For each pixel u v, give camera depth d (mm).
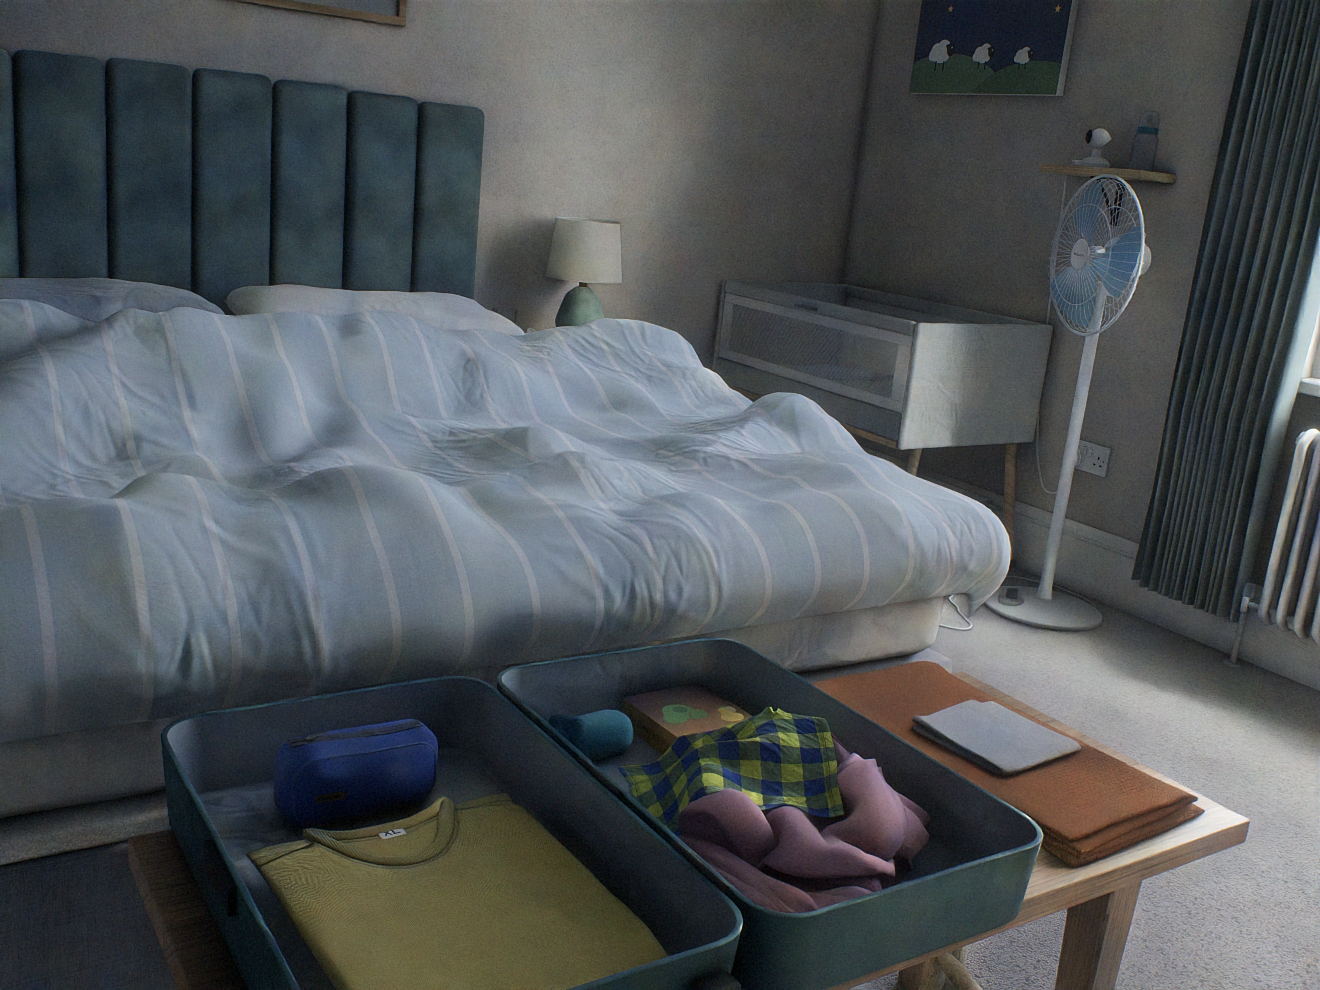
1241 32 3211
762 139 4181
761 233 4282
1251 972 1924
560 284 3912
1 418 1642
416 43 3467
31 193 2954
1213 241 3217
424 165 3459
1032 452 3857
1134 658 3219
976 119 3964
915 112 4182
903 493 1964
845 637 1947
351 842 1143
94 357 1801
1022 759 1488
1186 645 3355
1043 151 3754
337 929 1001
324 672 1393
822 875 1148
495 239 3752
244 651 1332
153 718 1336
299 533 1426
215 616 1320
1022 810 1384
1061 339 3740
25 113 2906
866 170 4395
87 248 3051
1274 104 3047
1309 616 3058
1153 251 3462
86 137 2986
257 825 1224
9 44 2946
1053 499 3800
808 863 1149
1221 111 3270
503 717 1350
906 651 2055
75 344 1812
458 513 1560
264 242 3278
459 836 1166
